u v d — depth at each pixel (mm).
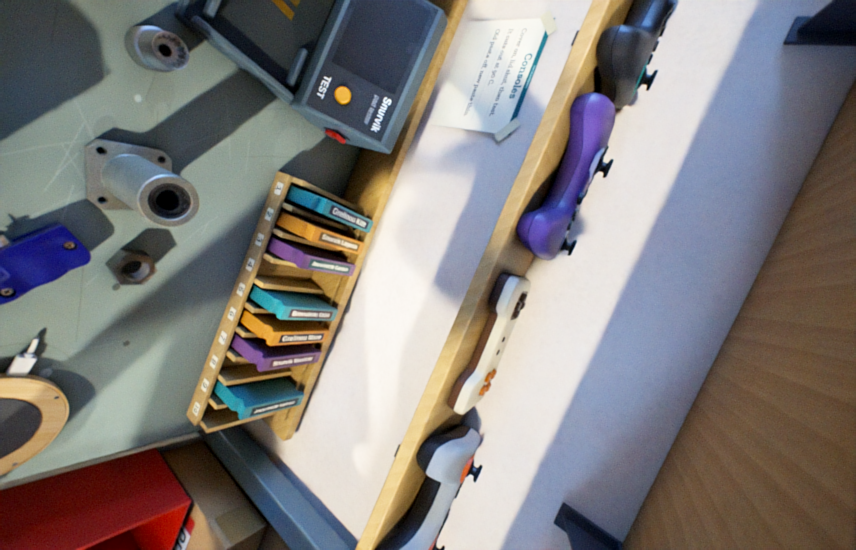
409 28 366
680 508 230
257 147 369
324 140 433
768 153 298
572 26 397
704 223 312
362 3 357
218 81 317
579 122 279
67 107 247
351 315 499
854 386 135
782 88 299
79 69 245
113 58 257
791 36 294
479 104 438
